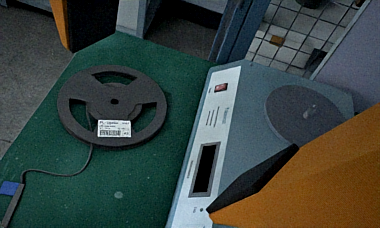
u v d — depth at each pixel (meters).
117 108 0.553
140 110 0.564
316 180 0.053
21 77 1.557
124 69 0.610
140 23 1.690
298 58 1.208
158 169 0.516
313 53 1.315
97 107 0.546
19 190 0.450
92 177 0.485
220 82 0.592
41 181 0.466
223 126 0.512
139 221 0.462
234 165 0.461
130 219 0.461
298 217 0.063
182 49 1.929
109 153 0.515
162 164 0.523
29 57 1.639
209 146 0.495
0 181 0.454
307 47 1.168
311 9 0.752
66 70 0.595
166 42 1.934
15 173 0.465
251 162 0.471
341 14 0.767
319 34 0.698
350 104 0.593
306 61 1.209
